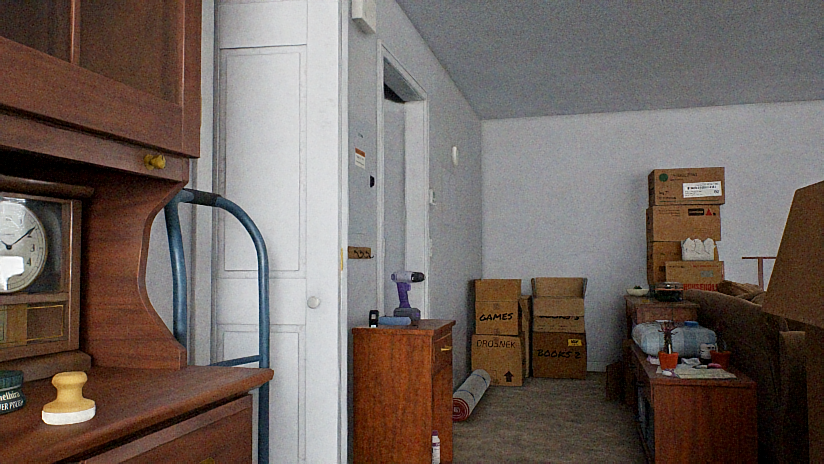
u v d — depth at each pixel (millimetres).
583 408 4538
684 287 5118
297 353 1688
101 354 1079
